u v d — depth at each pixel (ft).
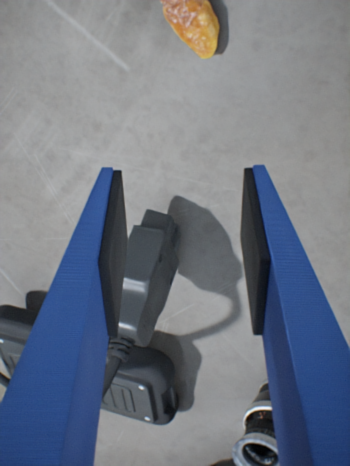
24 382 0.264
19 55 1.043
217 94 0.925
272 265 0.332
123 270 0.424
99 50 0.974
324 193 0.925
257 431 0.993
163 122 0.986
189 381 1.231
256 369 1.142
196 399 1.247
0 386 1.525
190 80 0.933
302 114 0.883
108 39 0.959
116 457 1.456
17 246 1.262
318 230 0.957
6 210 1.228
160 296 0.993
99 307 0.346
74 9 0.959
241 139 0.942
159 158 1.021
